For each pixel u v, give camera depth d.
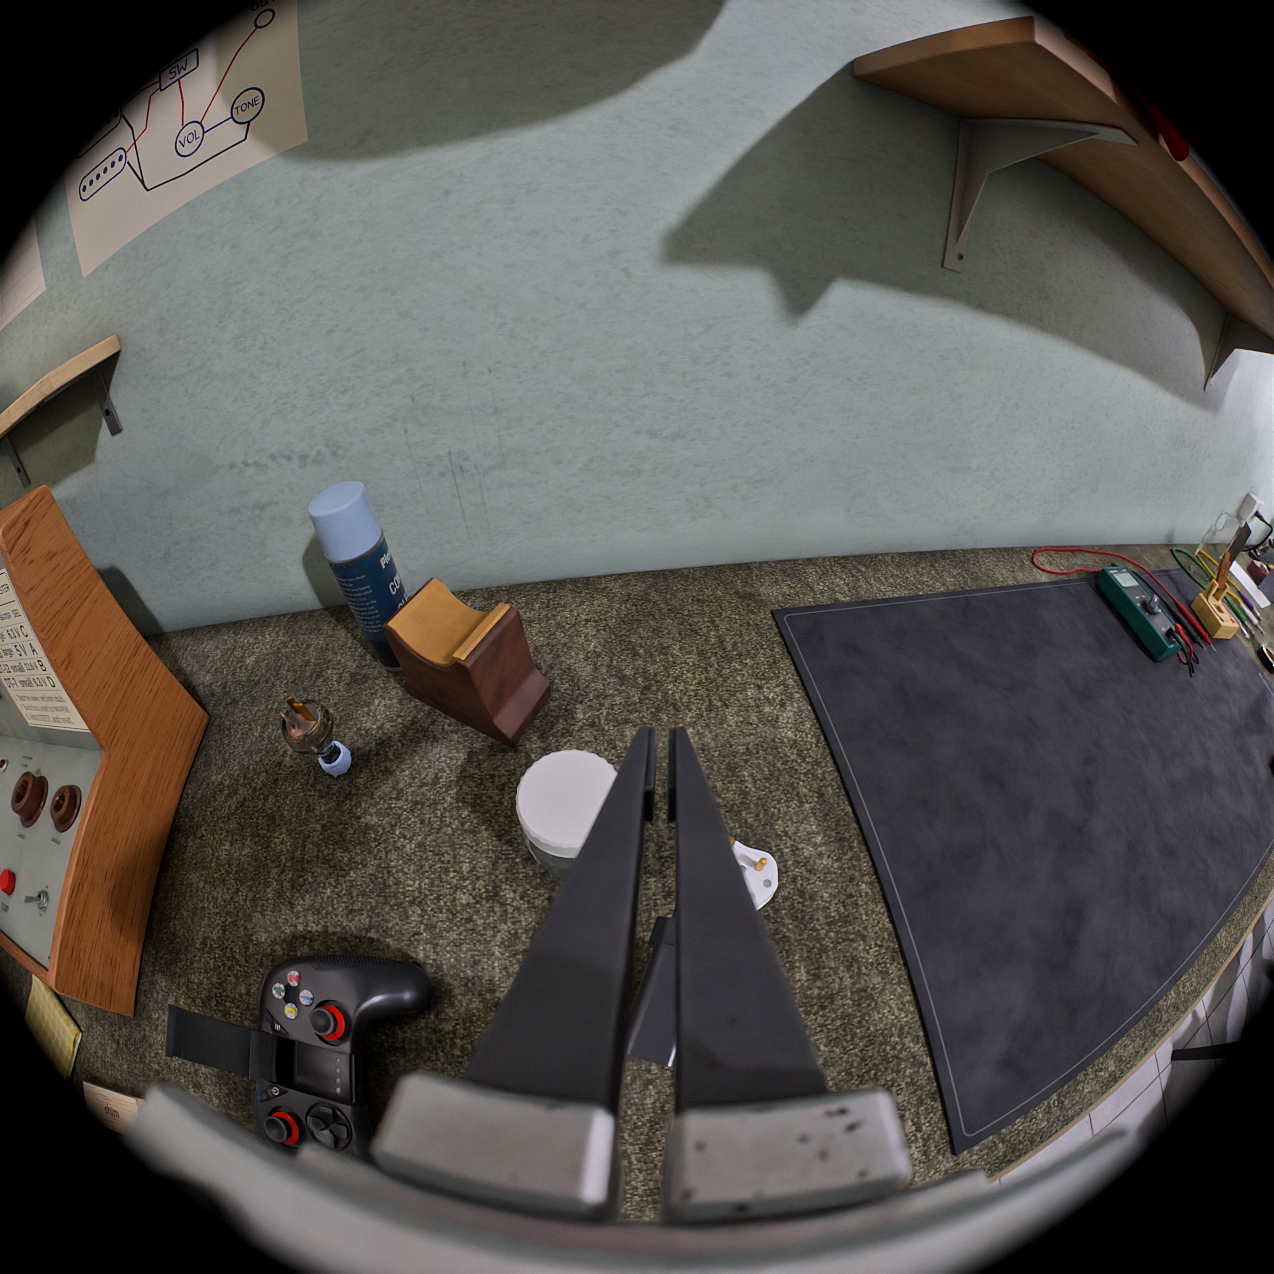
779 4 0.143
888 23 0.142
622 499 0.454
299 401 0.326
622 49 0.176
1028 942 0.232
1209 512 0.577
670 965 0.191
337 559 0.326
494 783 0.347
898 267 0.310
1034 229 0.264
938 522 0.523
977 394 0.401
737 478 0.453
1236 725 0.318
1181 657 0.403
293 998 0.191
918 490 0.486
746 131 0.230
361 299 0.282
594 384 0.370
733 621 0.463
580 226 0.277
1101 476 0.491
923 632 0.447
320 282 0.263
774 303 0.334
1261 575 0.543
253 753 0.349
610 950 0.055
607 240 0.287
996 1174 0.118
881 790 0.333
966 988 0.221
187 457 0.324
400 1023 0.219
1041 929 0.236
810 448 0.437
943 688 0.398
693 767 0.109
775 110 0.216
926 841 0.301
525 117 0.209
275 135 0.164
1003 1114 0.148
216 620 0.465
